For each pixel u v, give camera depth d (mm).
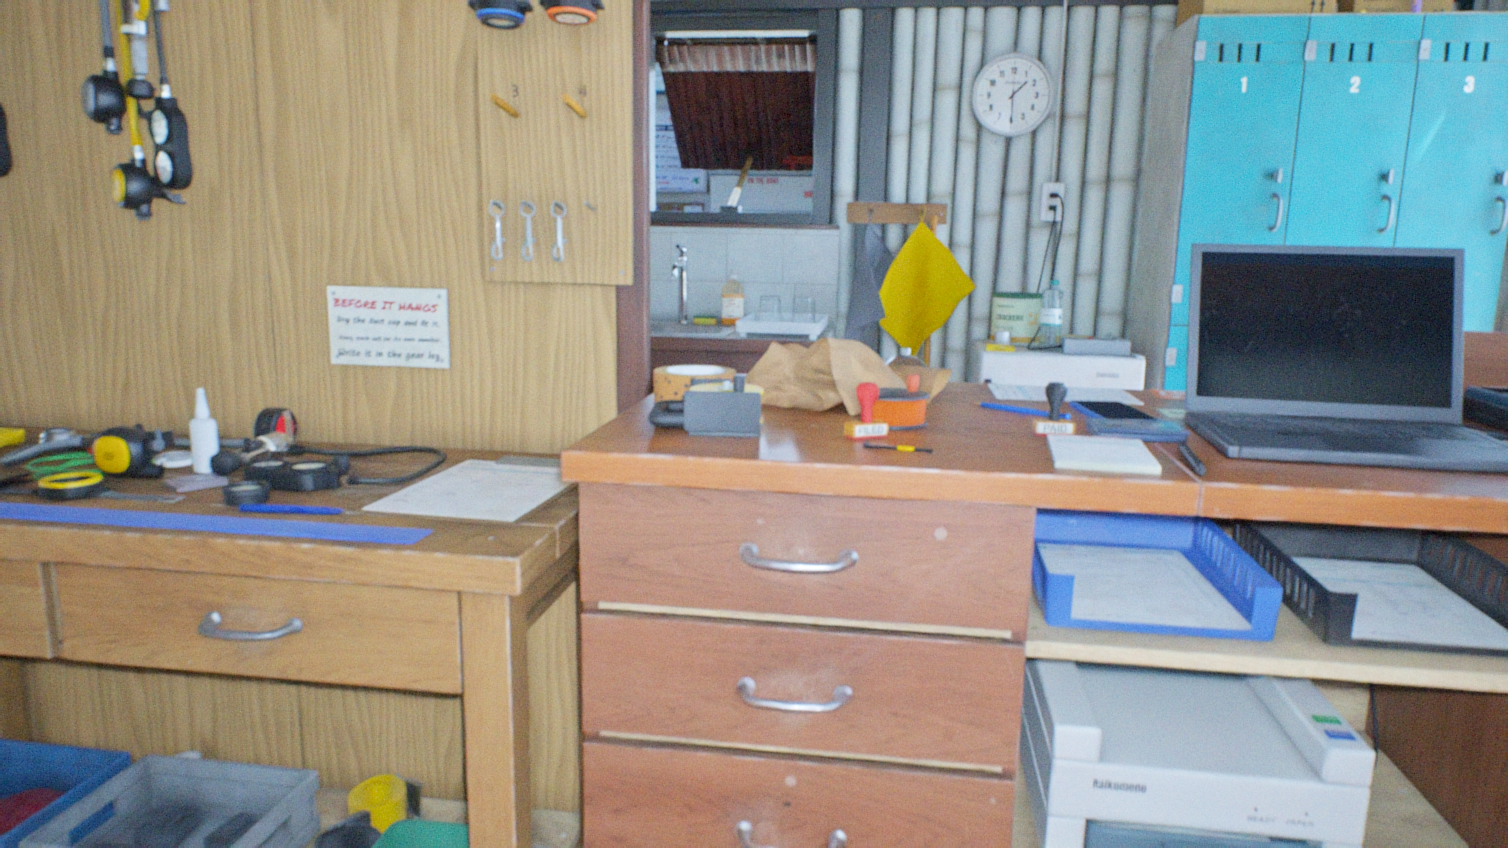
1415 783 1470
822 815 1173
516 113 1577
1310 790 1190
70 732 1942
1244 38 2802
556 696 1779
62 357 1796
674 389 1343
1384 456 1098
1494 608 1233
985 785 1138
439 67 1605
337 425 1744
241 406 1764
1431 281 1301
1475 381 1548
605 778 1205
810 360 1387
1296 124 2823
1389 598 1272
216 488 1426
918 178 3462
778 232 3541
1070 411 1416
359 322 1700
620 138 1572
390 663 1243
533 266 1629
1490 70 2731
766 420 1306
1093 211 3400
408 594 1222
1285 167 2847
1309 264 1330
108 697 1915
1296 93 2809
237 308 1731
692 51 3569
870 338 3575
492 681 1228
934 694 1127
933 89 3475
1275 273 1337
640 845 1215
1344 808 1188
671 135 5856
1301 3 2883
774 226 3535
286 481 1415
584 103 1570
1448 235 2819
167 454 1580
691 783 1190
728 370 1393
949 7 3346
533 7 1519
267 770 1704
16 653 1320
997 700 1118
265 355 1739
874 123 3441
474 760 1251
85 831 1652
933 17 3368
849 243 3542
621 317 1637
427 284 1674
